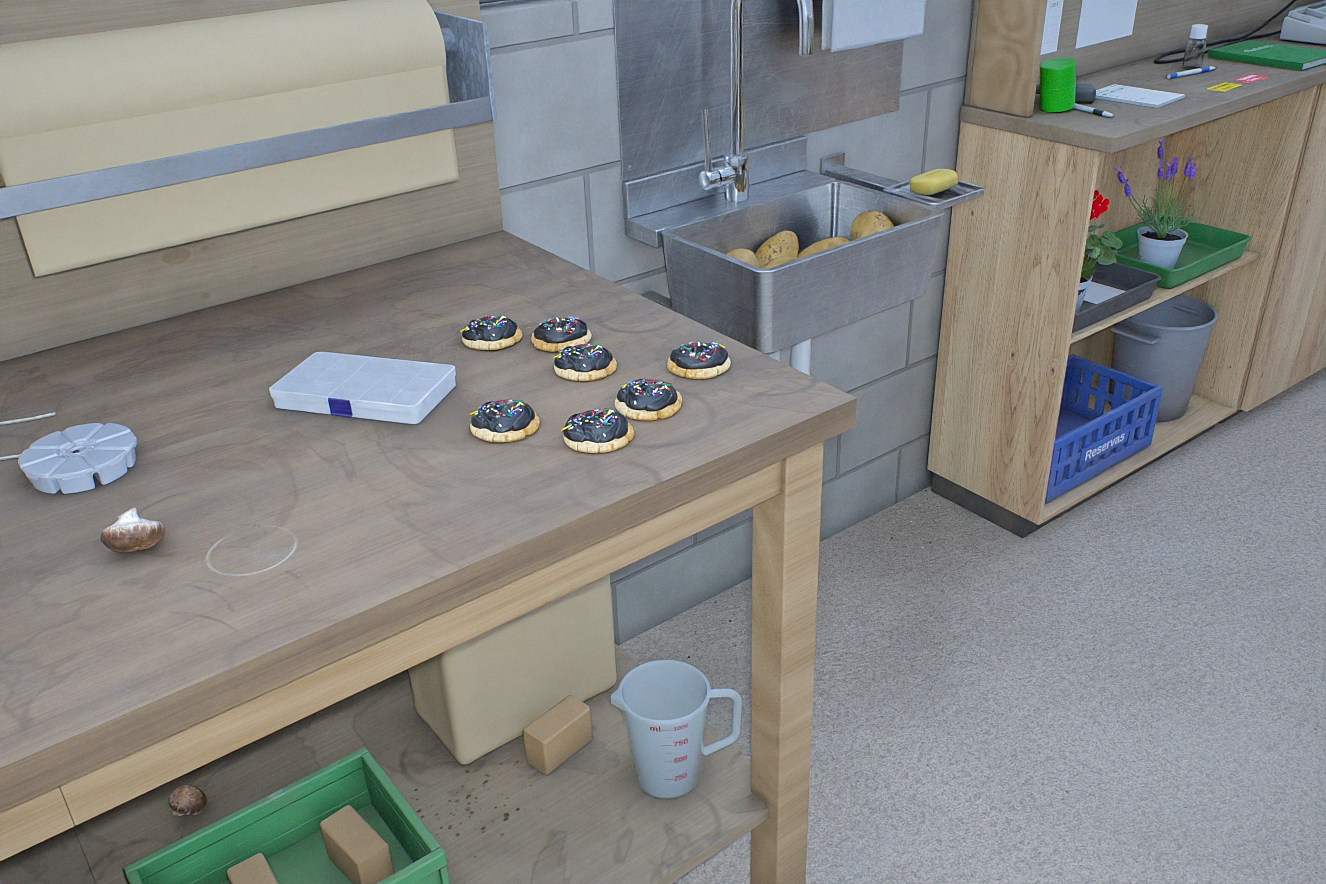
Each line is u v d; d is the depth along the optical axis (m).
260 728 0.943
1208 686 2.097
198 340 1.391
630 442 1.134
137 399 1.256
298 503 1.057
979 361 2.441
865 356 2.387
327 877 1.409
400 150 1.382
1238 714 2.033
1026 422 2.393
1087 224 2.132
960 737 2.005
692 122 1.873
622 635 2.250
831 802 1.887
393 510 1.040
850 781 1.925
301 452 1.140
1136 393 2.674
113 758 0.826
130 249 1.237
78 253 1.207
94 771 0.866
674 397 1.181
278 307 1.474
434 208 1.624
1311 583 2.350
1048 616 2.286
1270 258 2.662
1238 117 2.617
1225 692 2.082
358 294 1.504
